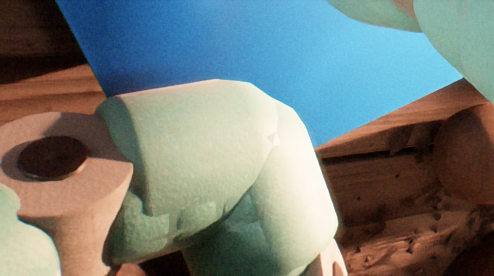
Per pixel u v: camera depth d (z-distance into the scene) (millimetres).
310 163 110
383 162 289
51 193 83
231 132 100
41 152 88
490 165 262
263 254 102
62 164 87
